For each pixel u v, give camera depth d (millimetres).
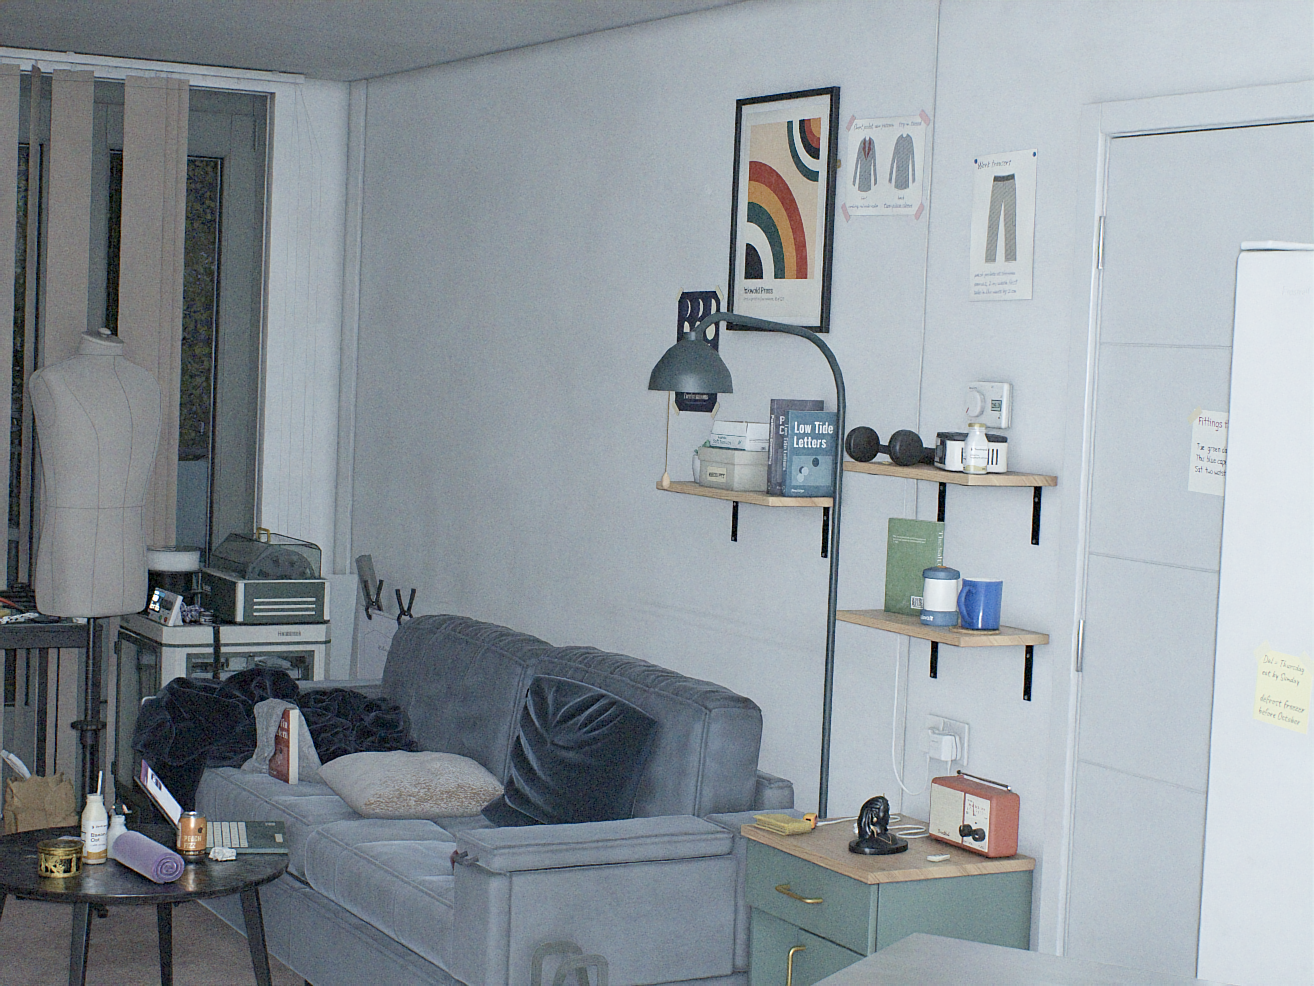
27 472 7410
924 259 5050
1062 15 4658
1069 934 4621
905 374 5119
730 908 4937
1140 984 3059
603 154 6355
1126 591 4482
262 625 7004
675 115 6013
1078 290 4581
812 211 5431
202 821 5328
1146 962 4422
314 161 7892
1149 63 4431
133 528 6484
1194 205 4324
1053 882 4634
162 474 7592
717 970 4932
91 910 5077
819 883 4663
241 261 7840
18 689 7404
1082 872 4588
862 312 5266
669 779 5195
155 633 6948
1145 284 4441
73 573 6352
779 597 5560
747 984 4970
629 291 6221
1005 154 4814
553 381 6607
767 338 5616
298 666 7108
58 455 6329
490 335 6972
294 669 7110
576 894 4759
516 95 6831
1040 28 4718
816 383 5428
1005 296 4806
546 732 5516
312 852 5563
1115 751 4506
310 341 7931
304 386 7932
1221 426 4257
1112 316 4523
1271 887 3262
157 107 7509
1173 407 4370
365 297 7828
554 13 6059
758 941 4920
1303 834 3210
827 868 4639
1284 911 3240
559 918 4745
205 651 6918
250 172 7833
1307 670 3205
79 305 7428
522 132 6794
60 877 5115
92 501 6366
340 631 7664
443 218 7278
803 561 5471
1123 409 4493
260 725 6145
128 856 5204
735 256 5730
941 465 4697
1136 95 4463
